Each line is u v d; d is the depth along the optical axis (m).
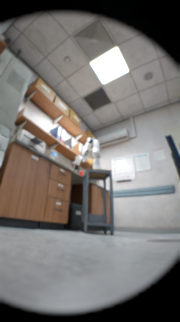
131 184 2.942
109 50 2.135
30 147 1.575
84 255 0.494
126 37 1.863
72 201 2.736
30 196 1.466
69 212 2.076
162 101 2.913
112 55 2.200
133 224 2.603
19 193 1.370
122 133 3.355
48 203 1.646
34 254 0.434
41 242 0.686
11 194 1.301
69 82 2.841
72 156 2.864
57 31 1.936
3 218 1.255
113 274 0.301
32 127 2.087
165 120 2.903
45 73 2.693
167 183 2.460
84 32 1.908
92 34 1.922
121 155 3.367
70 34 1.966
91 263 0.393
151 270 0.312
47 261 0.375
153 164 2.774
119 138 3.387
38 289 0.203
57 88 3.014
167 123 2.849
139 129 3.285
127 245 0.809
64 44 2.132
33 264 0.332
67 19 1.736
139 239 1.208
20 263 0.324
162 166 2.634
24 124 2.037
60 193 1.849
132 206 2.753
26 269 0.290
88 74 2.619
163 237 1.406
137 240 1.117
